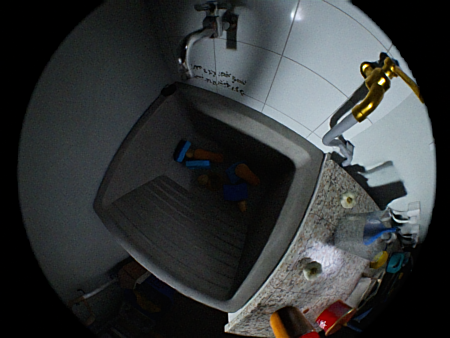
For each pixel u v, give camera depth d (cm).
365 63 5.9
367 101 7.6
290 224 27.5
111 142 28.9
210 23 10.4
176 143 56.0
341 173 26.8
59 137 10.5
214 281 27.7
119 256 51.6
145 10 8.1
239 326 17.1
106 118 23.2
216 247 38.4
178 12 11.0
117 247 48.3
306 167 31.6
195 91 36.3
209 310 83.9
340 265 20.6
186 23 14.4
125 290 62.8
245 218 54.1
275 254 25.8
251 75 24.1
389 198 20.0
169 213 42.2
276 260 25.4
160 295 68.5
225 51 20.3
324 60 11.6
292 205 29.0
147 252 27.0
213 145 61.5
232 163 59.7
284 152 38.7
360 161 23.9
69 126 12.6
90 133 20.1
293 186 34.0
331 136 17.1
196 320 78.2
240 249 41.1
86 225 25.6
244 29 13.5
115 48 12.1
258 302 19.8
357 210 24.3
